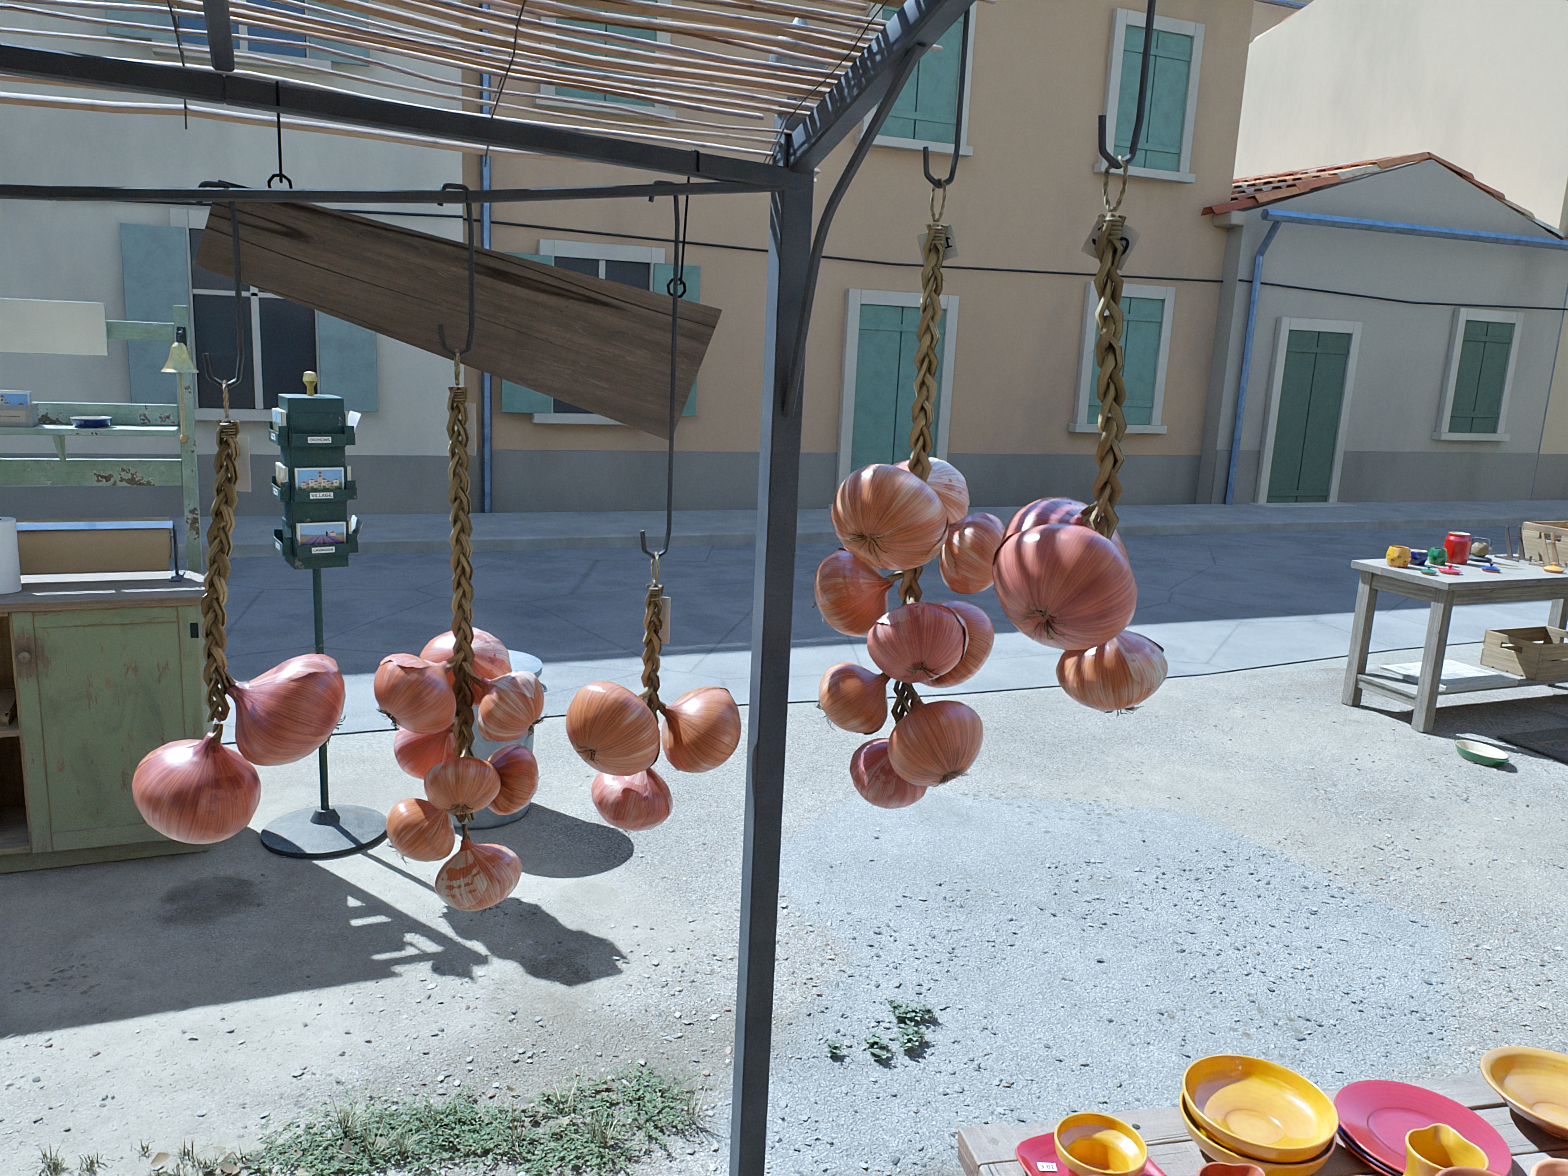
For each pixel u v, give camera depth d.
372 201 1.213
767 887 1.563
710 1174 2.572
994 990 3.364
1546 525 6.625
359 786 4.598
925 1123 2.776
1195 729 5.802
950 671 1.172
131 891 3.689
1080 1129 1.961
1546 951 3.745
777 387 1.423
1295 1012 3.328
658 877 3.954
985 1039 3.125
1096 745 5.495
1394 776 5.275
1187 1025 3.236
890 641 1.091
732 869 4.038
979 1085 2.930
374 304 1.279
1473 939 3.801
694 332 1.422
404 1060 2.916
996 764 5.181
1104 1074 2.998
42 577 3.883
